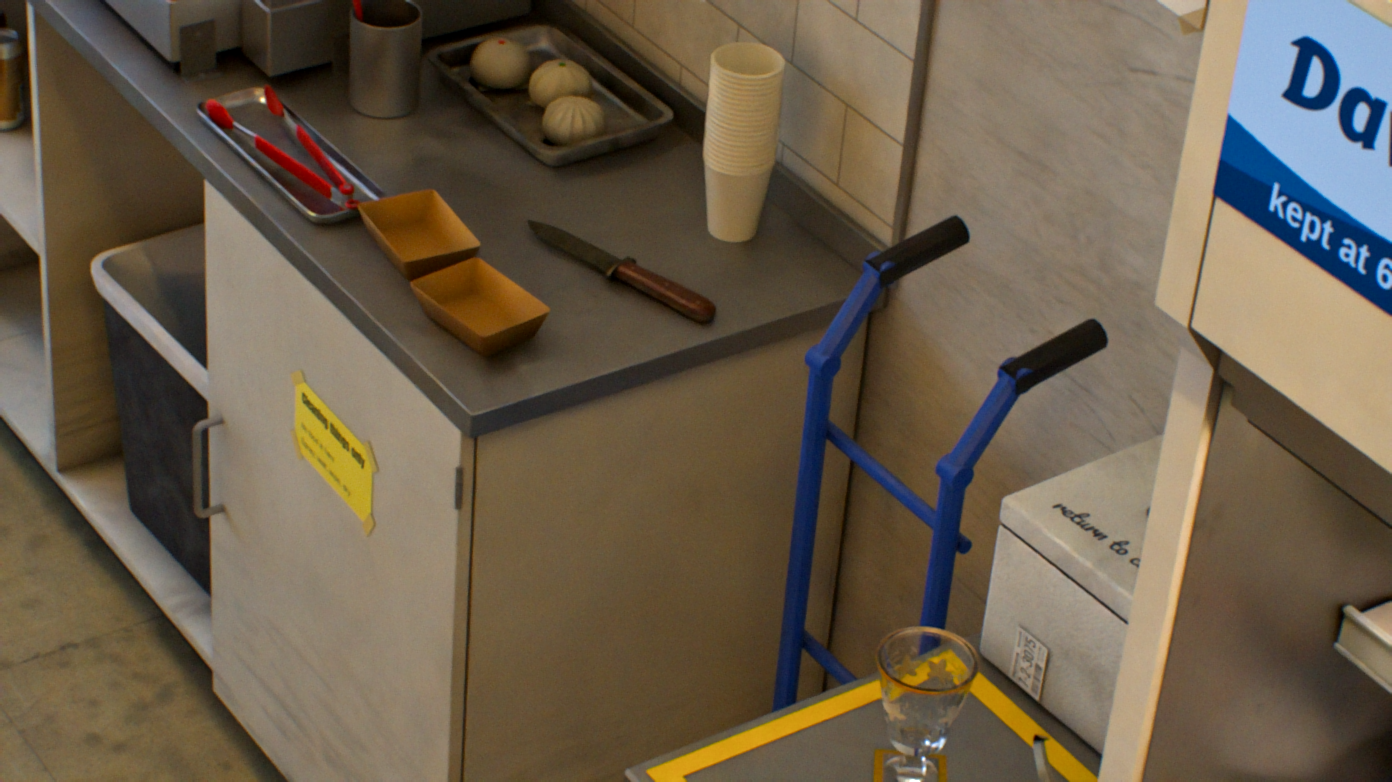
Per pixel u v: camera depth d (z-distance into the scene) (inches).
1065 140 122.00
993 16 123.61
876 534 140.82
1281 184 71.70
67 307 164.26
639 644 138.54
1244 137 72.30
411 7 142.52
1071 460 127.31
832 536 142.31
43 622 166.49
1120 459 113.98
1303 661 86.60
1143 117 117.78
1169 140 116.91
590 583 134.65
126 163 161.69
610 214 137.44
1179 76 115.47
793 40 135.14
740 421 134.77
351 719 143.03
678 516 135.65
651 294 131.96
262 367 140.45
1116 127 119.24
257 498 145.08
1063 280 124.52
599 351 128.66
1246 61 71.54
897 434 137.23
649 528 134.98
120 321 158.57
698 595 139.11
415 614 134.10
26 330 180.31
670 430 132.56
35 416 173.55
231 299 141.25
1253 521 81.66
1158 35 115.81
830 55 133.15
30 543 171.88
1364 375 71.20
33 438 171.88
